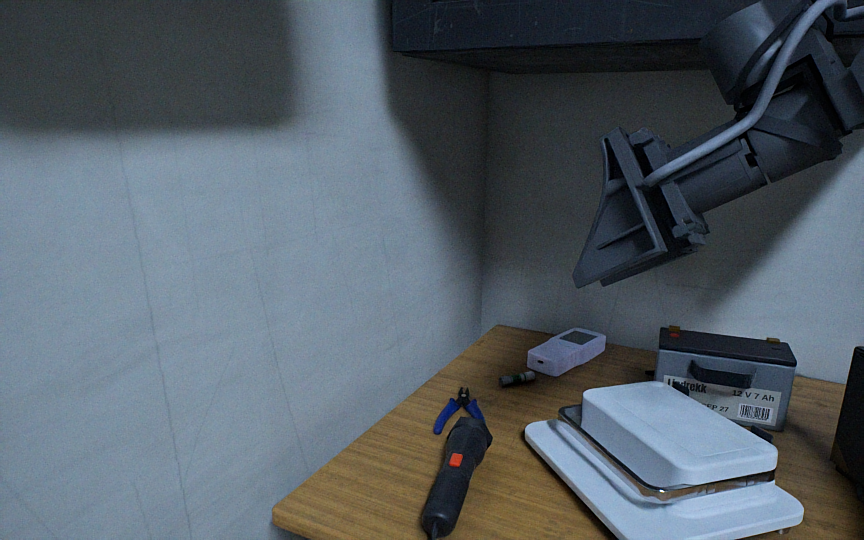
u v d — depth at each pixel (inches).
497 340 39.75
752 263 34.59
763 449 21.67
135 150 17.09
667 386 27.32
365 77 26.63
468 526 21.87
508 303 42.27
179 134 18.34
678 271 36.55
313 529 21.97
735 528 20.25
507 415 29.91
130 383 17.99
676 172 17.69
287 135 22.65
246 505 23.43
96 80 15.80
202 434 20.86
